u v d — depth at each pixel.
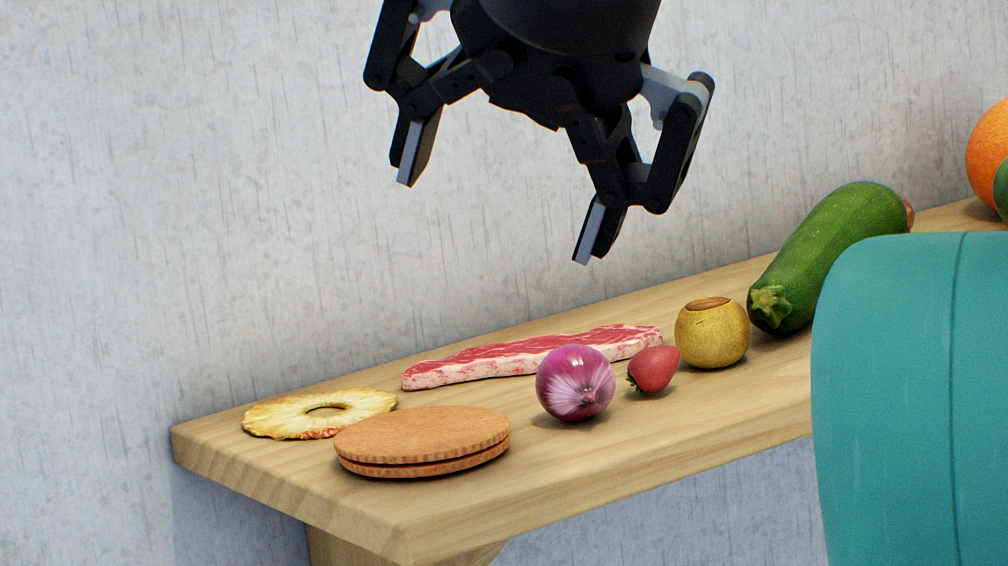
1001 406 0.525
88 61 1.143
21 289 1.152
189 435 1.201
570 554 1.401
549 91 0.929
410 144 0.984
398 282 1.284
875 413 0.533
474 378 1.235
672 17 1.351
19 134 1.131
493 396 1.207
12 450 1.170
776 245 1.439
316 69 1.221
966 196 1.527
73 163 1.152
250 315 1.234
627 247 1.372
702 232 1.402
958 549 0.542
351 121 1.242
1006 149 1.420
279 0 1.198
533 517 1.074
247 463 1.151
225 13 1.182
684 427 1.127
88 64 1.144
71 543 1.203
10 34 1.115
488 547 1.134
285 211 1.231
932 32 1.475
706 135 1.387
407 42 0.971
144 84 1.165
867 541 0.542
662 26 1.348
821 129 1.439
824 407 0.543
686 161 0.951
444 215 1.291
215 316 1.221
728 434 1.132
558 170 1.329
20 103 1.127
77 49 1.138
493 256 1.317
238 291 1.226
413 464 1.089
